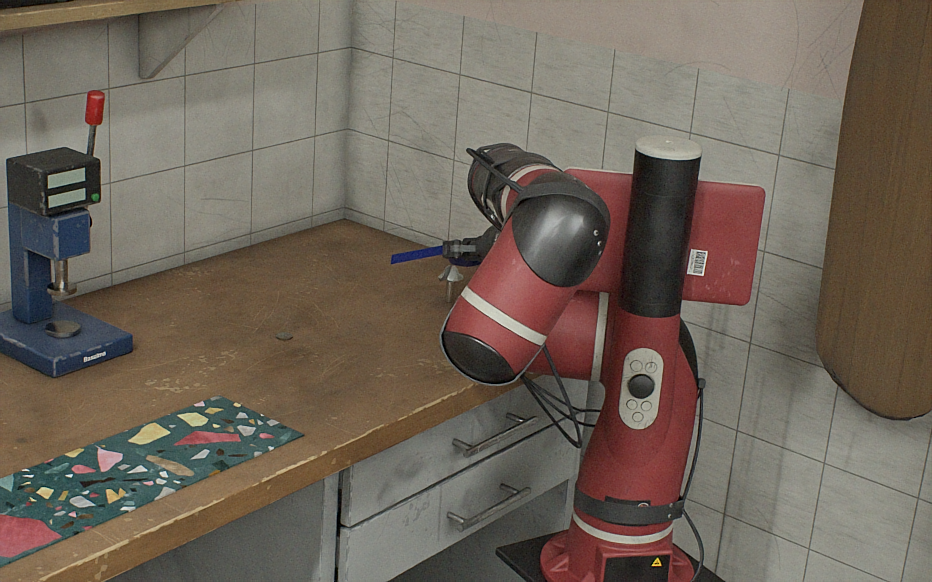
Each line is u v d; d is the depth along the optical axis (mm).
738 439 2375
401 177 2689
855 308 2084
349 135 2744
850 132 2034
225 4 2428
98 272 2380
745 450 2372
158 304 2346
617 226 1915
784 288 2257
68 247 2074
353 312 2373
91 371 2102
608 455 1969
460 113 2568
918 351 2046
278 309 2362
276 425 1981
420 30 2578
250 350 2207
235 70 2486
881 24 1963
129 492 1790
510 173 1751
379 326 2327
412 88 2621
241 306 2363
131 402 2020
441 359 2226
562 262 1586
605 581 1989
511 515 2654
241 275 2488
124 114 2330
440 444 2183
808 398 2277
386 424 2015
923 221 1990
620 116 2366
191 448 1905
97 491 1787
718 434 2396
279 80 2572
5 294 2251
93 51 2250
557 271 1588
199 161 2481
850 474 2264
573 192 1597
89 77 2258
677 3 2253
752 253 1915
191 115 2439
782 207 2226
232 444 1923
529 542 2128
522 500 2411
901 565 2248
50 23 1934
